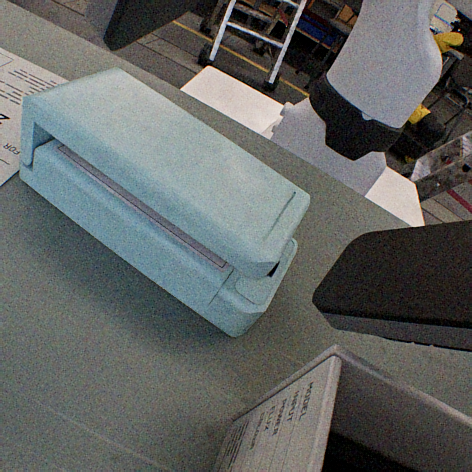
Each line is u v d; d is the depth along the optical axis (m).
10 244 0.096
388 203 0.585
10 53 0.150
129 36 0.058
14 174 0.111
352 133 0.399
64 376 0.081
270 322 0.118
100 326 0.093
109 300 0.099
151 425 0.082
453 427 0.065
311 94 0.433
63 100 0.093
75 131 0.089
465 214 2.450
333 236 0.164
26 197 0.108
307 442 0.051
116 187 0.102
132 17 0.051
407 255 0.066
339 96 0.392
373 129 0.394
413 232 0.070
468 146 1.574
